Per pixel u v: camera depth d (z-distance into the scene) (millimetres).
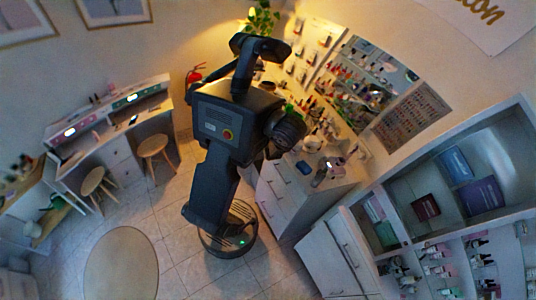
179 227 1285
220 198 669
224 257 1352
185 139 1286
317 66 602
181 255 1284
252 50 151
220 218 754
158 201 1187
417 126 575
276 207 1271
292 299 1692
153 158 1122
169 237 1239
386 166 869
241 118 344
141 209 1102
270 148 622
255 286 1553
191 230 1335
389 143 756
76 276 674
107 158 508
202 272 1358
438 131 515
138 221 1090
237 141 434
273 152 604
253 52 161
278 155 659
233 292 1462
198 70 543
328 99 730
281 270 1674
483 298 602
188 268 1305
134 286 1056
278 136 432
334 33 302
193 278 1319
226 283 1443
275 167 923
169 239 1239
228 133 398
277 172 1004
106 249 906
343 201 1308
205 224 772
